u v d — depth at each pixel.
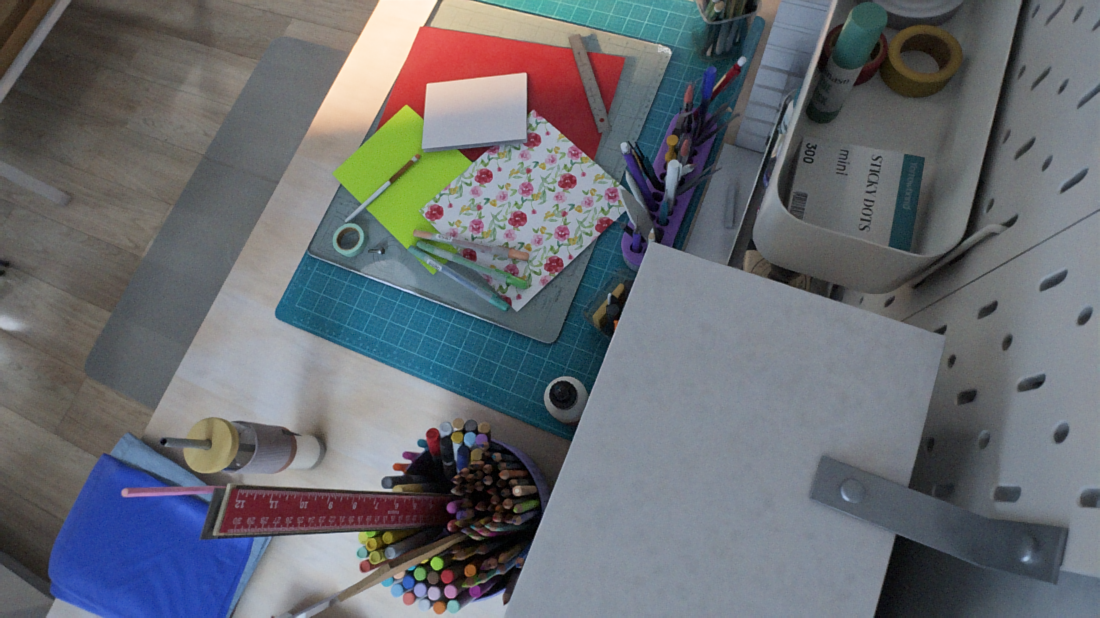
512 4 0.816
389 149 0.771
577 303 0.684
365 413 0.685
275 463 0.582
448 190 0.740
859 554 0.193
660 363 0.219
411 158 0.762
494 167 0.741
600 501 0.209
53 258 1.731
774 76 0.580
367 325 0.712
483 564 0.449
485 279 0.701
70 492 1.516
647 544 0.203
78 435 1.558
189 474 0.676
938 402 0.255
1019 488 0.186
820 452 0.203
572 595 0.201
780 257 0.336
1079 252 0.194
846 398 0.207
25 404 1.607
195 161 1.756
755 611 0.192
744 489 0.203
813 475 0.201
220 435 0.515
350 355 0.707
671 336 0.221
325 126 0.806
